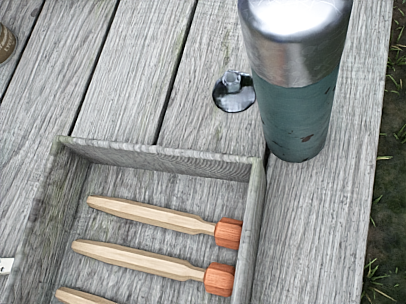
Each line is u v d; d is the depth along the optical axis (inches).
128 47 23.74
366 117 19.02
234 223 17.30
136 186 20.06
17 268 16.54
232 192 18.84
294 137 15.88
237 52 21.92
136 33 23.98
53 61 24.68
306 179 18.63
